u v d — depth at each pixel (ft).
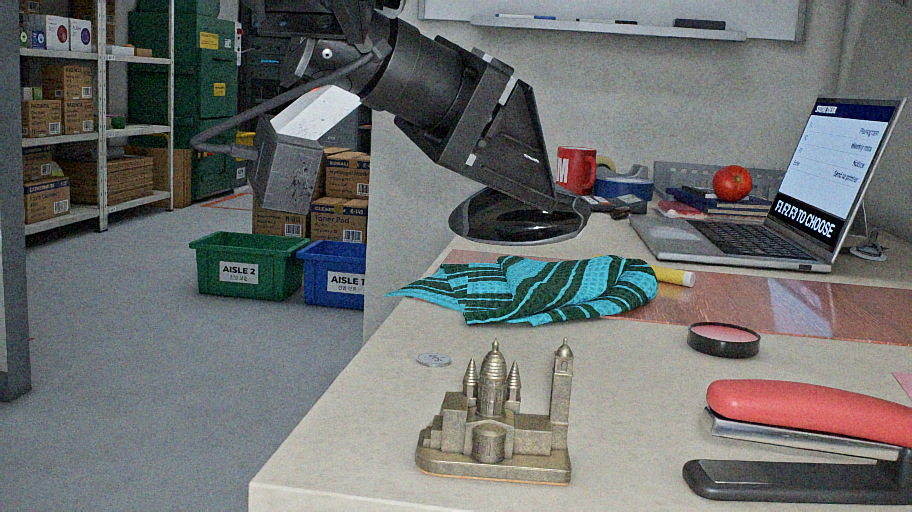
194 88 18.783
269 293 11.519
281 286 11.480
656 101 6.267
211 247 11.423
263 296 11.541
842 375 2.154
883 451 1.456
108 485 6.172
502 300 2.581
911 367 2.256
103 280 12.034
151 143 19.162
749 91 6.161
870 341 2.472
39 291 11.236
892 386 2.089
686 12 6.082
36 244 14.089
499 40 6.346
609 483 1.478
